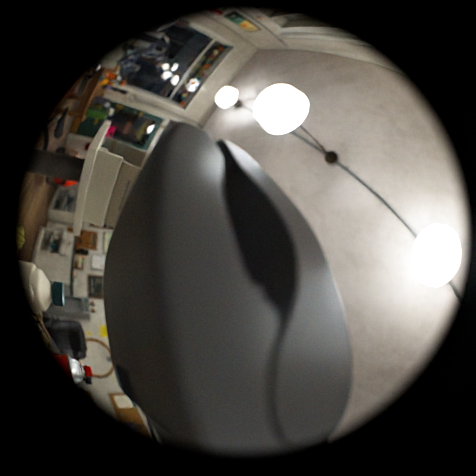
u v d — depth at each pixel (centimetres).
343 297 161.3
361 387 121.9
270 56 283.6
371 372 121.2
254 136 277.7
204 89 363.6
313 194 199.8
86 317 232.6
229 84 366.1
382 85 139.3
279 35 174.9
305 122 215.7
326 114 194.8
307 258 6.2
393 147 138.6
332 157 177.9
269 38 245.0
